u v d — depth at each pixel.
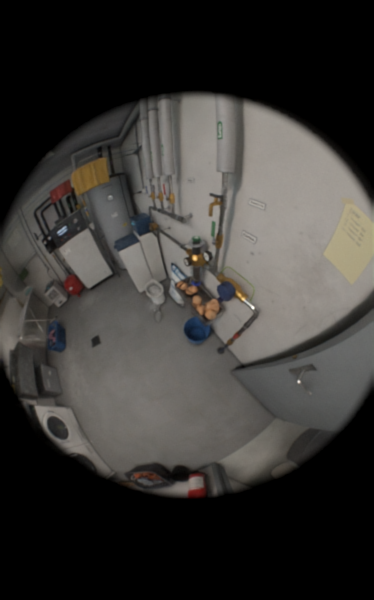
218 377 1.113
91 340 1.327
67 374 0.938
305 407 0.285
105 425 0.634
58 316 1.530
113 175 0.858
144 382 1.079
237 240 0.516
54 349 1.032
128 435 0.621
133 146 0.564
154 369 1.176
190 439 0.669
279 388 0.475
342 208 0.081
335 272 0.195
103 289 1.888
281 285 0.427
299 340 0.426
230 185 0.358
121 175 0.963
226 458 0.436
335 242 0.158
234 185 0.345
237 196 0.372
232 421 0.783
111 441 0.484
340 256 0.159
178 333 1.432
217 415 0.850
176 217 0.647
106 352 1.254
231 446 0.559
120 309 1.640
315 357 0.227
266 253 0.422
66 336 1.311
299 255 0.300
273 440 0.473
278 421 0.648
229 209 0.446
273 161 0.162
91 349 1.252
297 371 0.312
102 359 1.191
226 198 0.336
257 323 0.680
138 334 1.422
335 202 0.092
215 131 0.173
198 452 0.540
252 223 0.399
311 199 0.158
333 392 0.131
